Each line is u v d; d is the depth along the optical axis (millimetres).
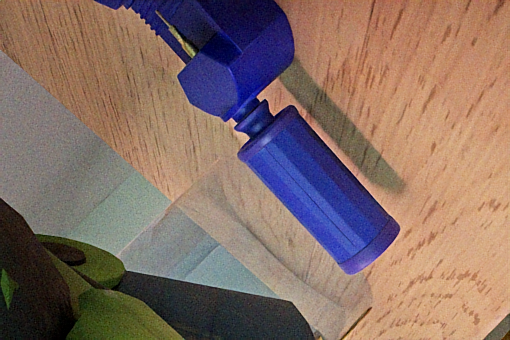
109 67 402
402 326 398
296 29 271
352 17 247
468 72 230
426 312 367
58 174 1370
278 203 387
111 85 418
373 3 236
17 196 1318
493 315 327
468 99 239
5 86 1104
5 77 1092
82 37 397
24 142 1229
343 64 268
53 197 1410
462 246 303
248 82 271
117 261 114
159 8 284
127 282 110
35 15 416
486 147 250
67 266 54
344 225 289
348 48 260
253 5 265
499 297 313
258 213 414
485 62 223
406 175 293
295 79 295
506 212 269
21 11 425
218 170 407
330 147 314
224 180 411
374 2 235
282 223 402
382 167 300
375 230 292
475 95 236
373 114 278
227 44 266
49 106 1216
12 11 434
